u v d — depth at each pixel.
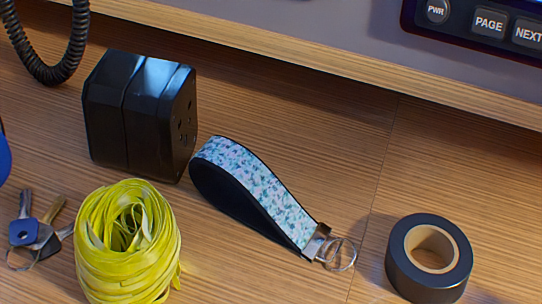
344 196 0.497
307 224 0.466
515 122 0.481
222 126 0.551
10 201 0.481
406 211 0.487
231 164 0.463
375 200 0.495
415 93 0.502
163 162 0.479
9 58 0.613
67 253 0.448
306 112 0.567
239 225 0.473
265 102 0.575
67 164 0.512
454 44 0.473
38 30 0.649
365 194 0.499
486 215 0.486
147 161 0.484
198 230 0.468
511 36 0.453
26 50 0.578
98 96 0.465
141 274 0.394
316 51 0.518
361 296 0.431
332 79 0.603
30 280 0.430
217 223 0.473
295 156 0.527
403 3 0.476
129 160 0.489
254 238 0.465
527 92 0.476
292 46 0.524
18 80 0.588
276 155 0.527
